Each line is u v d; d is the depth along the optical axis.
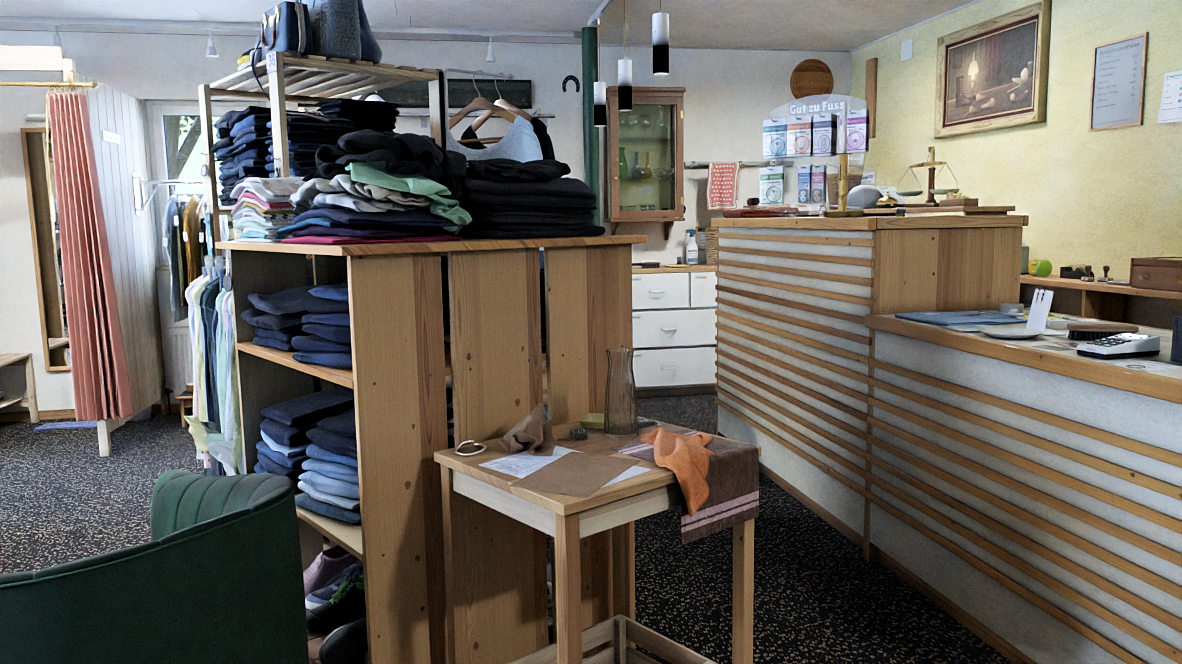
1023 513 2.172
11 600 1.255
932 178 3.396
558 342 2.102
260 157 2.658
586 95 5.312
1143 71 3.662
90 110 4.467
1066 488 2.035
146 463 4.379
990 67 4.646
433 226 1.961
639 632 2.110
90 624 1.287
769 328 3.758
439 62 5.614
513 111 2.888
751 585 1.880
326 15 2.483
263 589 1.511
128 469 4.276
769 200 3.761
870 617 2.586
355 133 1.936
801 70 6.091
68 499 3.822
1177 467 1.728
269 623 1.528
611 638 2.148
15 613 1.257
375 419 1.795
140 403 5.043
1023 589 2.184
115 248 4.742
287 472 2.221
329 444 2.025
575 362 2.144
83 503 3.764
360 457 1.782
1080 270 3.946
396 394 1.822
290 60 2.413
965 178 4.920
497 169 2.085
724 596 2.745
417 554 1.893
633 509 1.629
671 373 5.712
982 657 2.344
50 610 1.266
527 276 2.021
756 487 1.835
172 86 5.319
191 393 5.181
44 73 5.171
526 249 2.012
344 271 2.553
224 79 2.813
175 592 1.361
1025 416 2.151
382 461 1.815
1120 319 3.810
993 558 2.315
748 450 1.811
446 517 1.846
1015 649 2.299
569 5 4.724
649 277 5.596
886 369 2.801
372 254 1.726
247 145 2.636
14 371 5.350
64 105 4.171
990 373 2.296
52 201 4.187
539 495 1.544
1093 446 1.946
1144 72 3.662
